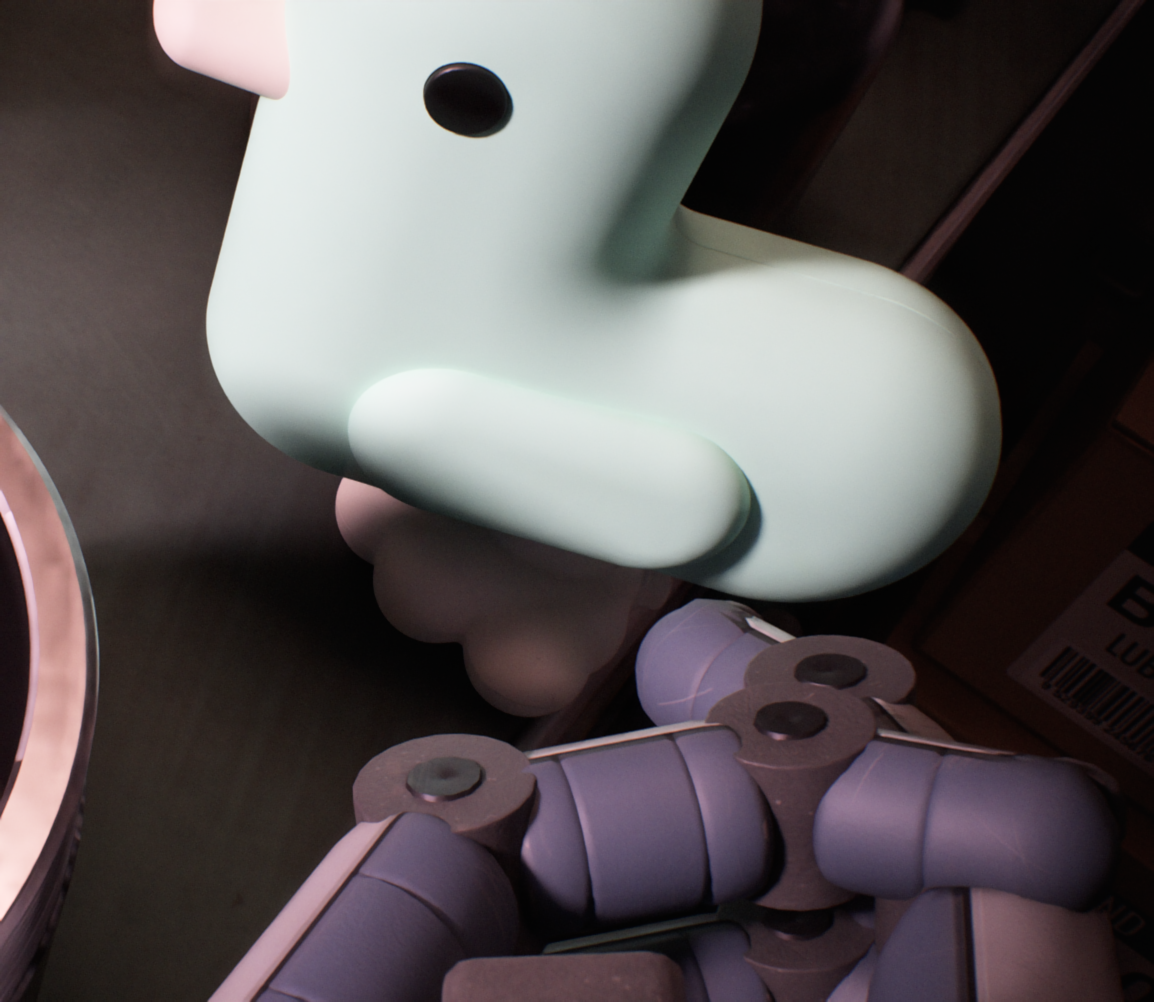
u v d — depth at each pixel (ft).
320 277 0.876
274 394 0.943
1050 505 3.173
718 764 0.590
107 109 1.284
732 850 0.584
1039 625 3.322
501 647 1.012
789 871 0.596
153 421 1.127
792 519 0.928
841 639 0.717
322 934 0.526
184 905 0.942
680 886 0.587
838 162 1.439
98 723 0.993
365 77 0.791
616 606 1.040
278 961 0.520
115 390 1.135
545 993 0.365
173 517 1.087
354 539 1.065
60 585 0.663
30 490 0.683
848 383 0.887
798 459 0.902
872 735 0.592
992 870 0.557
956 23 1.596
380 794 0.593
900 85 1.521
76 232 1.207
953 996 0.521
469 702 1.057
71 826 0.634
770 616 2.176
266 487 1.116
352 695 1.041
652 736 0.604
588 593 1.032
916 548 0.943
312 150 0.833
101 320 1.166
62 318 1.160
